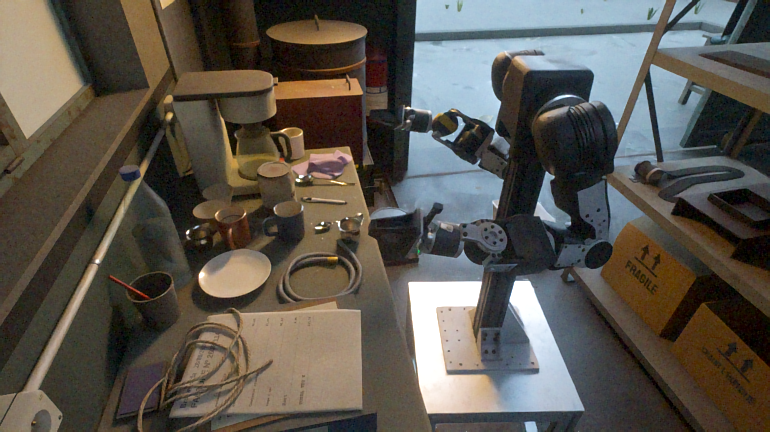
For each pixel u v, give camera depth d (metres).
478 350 1.152
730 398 1.402
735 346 1.367
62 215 0.680
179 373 0.780
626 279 1.805
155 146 1.078
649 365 1.588
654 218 1.485
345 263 1.013
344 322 0.808
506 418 1.053
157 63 1.226
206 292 0.914
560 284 2.044
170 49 1.329
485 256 0.678
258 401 0.677
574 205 0.687
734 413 1.393
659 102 3.979
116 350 0.798
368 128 2.644
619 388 1.609
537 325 1.245
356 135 1.631
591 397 1.577
